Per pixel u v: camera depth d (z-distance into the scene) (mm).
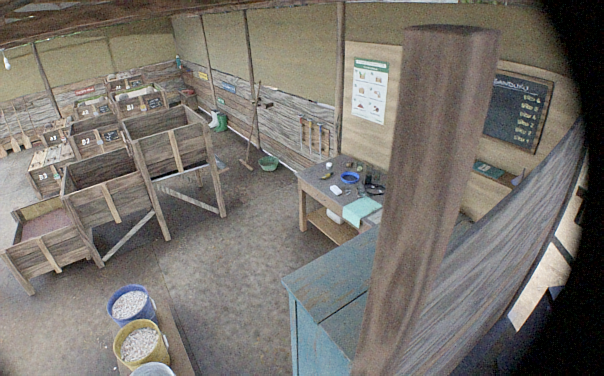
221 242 3441
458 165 315
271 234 3469
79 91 7463
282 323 2477
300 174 3086
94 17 1818
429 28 272
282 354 2237
